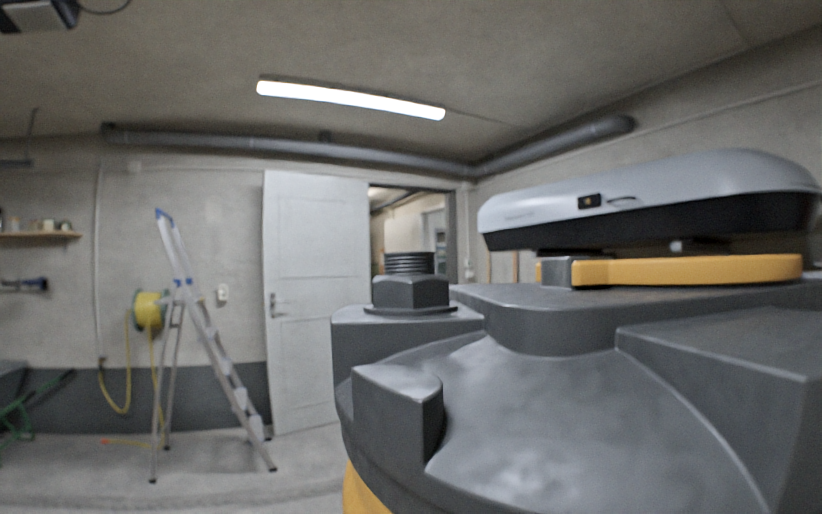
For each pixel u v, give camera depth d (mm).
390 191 4757
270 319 2318
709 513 133
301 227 2482
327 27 1318
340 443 2240
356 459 359
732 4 862
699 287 385
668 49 1284
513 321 355
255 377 2461
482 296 480
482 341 408
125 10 945
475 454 237
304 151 2483
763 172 725
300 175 2481
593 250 1933
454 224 3260
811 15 714
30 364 1678
